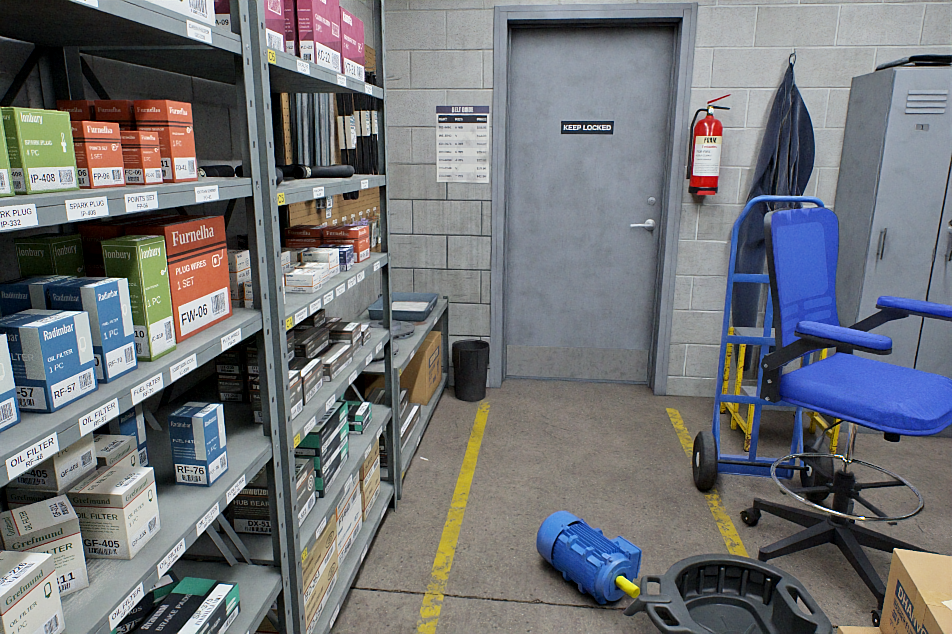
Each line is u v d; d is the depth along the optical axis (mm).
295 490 1549
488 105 3621
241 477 1274
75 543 917
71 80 1341
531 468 2997
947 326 3200
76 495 981
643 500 2729
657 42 3596
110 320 926
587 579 2074
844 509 2236
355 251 2160
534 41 3663
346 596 2128
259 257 1313
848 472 2215
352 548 2183
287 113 2420
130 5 895
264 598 1413
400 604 2093
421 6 3535
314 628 1816
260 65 1292
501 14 3489
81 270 1063
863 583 2212
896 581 1495
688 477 2925
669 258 3702
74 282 922
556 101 3728
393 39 3592
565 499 2732
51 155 815
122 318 951
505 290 3986
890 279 3176
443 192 3764
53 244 999
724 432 3399
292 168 2062
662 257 3769
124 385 919
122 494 977
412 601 2107
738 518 2600
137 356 1022
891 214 3104
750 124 3497
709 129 3367
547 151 3800
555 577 2231
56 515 918
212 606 1284
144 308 1000
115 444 1140
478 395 3794
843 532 2227
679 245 3691
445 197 3770
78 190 864
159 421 1612
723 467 2961
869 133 3177
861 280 3213
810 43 3372
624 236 3869
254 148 1275
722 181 3583
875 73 3138
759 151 3472
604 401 3809
